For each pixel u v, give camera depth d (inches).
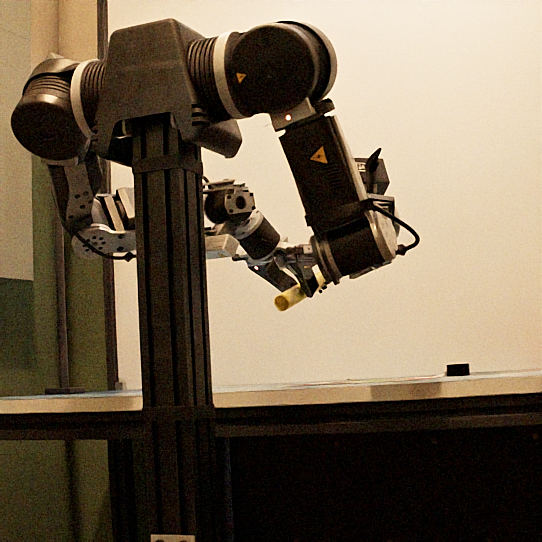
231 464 91.95
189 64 44.79
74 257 98.13
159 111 44.92
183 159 45.77
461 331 79.54
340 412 53.96
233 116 45.54
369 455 87.09
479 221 79.66
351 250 44.82
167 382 44.94
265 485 90.50
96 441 95.82
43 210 96.32
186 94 44.44
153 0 91.46
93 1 99.57
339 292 83.29
